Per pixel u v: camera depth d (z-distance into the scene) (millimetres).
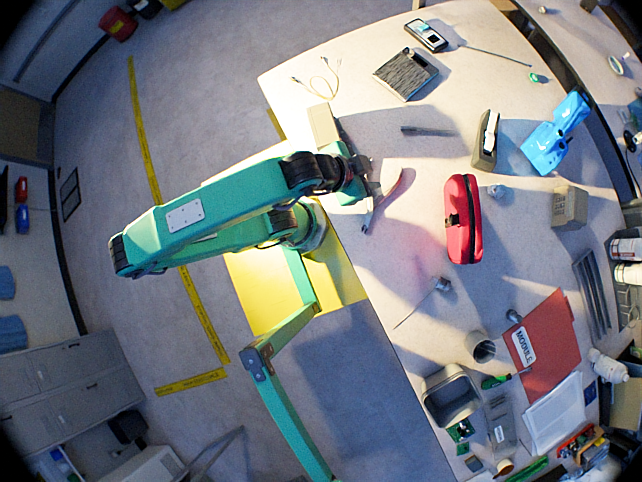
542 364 657
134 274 461
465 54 722
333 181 476
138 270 457
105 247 1889
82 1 1322
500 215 703
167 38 1879
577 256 653
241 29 1748
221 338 1693
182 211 423
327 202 780
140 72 1908
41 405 858
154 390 1789
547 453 622
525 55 684
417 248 740
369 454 1522
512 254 695
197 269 1729
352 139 774
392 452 1499
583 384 619
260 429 1641
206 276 1717
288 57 1675
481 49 713
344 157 511
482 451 676
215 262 1708
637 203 574
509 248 697
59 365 1183
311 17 1661
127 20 1802
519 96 693
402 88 734
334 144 525
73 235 1985
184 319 1740
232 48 1750
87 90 2064
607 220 629
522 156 693
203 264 1722
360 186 523
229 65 1746
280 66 816
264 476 1632
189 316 1734
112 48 2038
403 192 749
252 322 938
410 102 750
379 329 1544
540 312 668
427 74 722
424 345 728
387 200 755
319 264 907
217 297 1701
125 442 1559
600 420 572
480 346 655
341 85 783
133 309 1823
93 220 1927
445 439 702
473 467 656
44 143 1984
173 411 1759
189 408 1733
